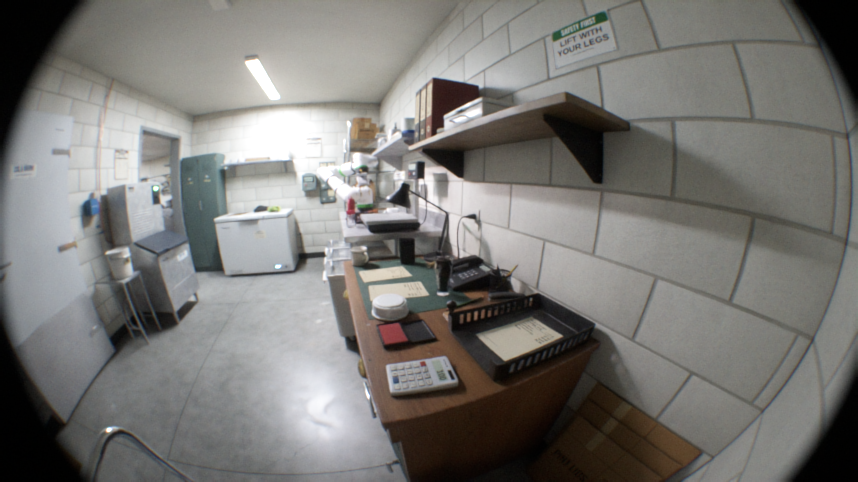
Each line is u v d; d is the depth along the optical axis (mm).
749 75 135
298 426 864
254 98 2361
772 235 184
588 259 654
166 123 1664
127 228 1053
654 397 399
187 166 2234
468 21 1007
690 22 189
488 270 1040
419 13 1172
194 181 2336
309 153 3189
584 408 582
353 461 723
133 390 553
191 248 2505
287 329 1726
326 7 973
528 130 658
